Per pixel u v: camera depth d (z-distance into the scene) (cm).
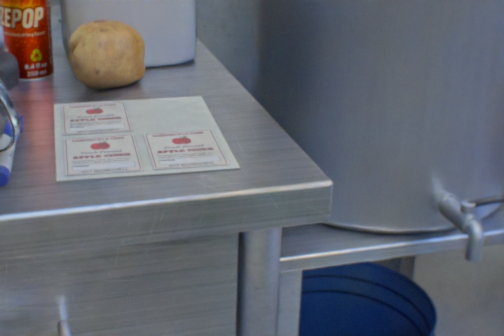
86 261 64.5
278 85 101.1
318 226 102.9
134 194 62.4
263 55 103.4
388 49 90.7
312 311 143.7
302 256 96.3
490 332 171.2
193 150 69.7
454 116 93.8
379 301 139.7
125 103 80.9
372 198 98.2
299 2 94.5
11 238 60.0
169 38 103.7
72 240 61.2
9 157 66.0
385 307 138.9
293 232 101.5
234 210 63.3
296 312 99.9
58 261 63.9
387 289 137.8
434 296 163.7
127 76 83.9
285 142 71.8
